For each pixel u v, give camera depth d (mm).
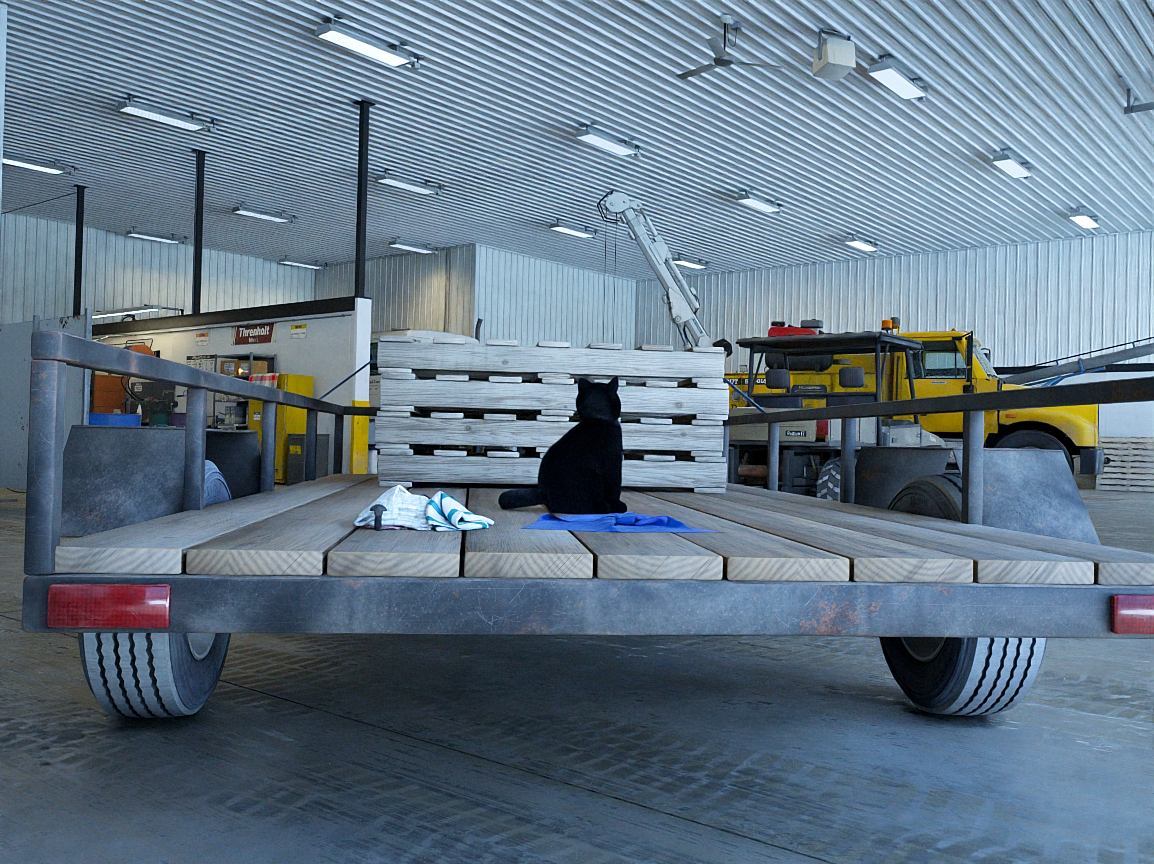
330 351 15124
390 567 1491
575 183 19317
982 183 18638
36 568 1423
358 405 14734
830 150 16789
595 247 25609
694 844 1856
